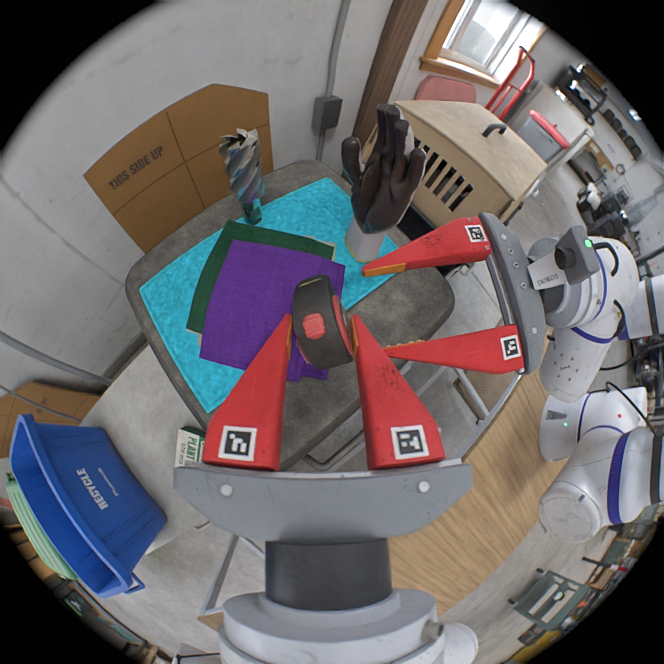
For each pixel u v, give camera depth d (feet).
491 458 1.249
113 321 2.120
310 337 0.574
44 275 0.898
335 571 0.191
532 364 0.509
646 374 3.737
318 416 1.044
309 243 1.124
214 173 1.663
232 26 0.439
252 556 2.537
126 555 0.602
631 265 0.348
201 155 1.405
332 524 0.263
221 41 0.539
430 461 0.364
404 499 0.289
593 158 6.260
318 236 1.206
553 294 0.497
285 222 1.198
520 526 1.165
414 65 1.472
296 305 0.618
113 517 0.771
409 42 0.984
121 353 2.610
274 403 0.424
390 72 1.428
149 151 1.024
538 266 0.486
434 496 0.290
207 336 0.994
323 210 1.246
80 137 0.465
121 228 1.405
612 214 4.339
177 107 0.872
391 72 1.431
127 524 0.832
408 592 0.225
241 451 0.346
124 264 1.731
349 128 2.277
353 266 1.198
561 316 0.541
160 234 1.749
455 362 0.565
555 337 0.768
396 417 0.411
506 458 1.264
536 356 0.506
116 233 1.394
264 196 1.233
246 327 1.016
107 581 0.435
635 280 0.349
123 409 1.438
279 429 0.421
